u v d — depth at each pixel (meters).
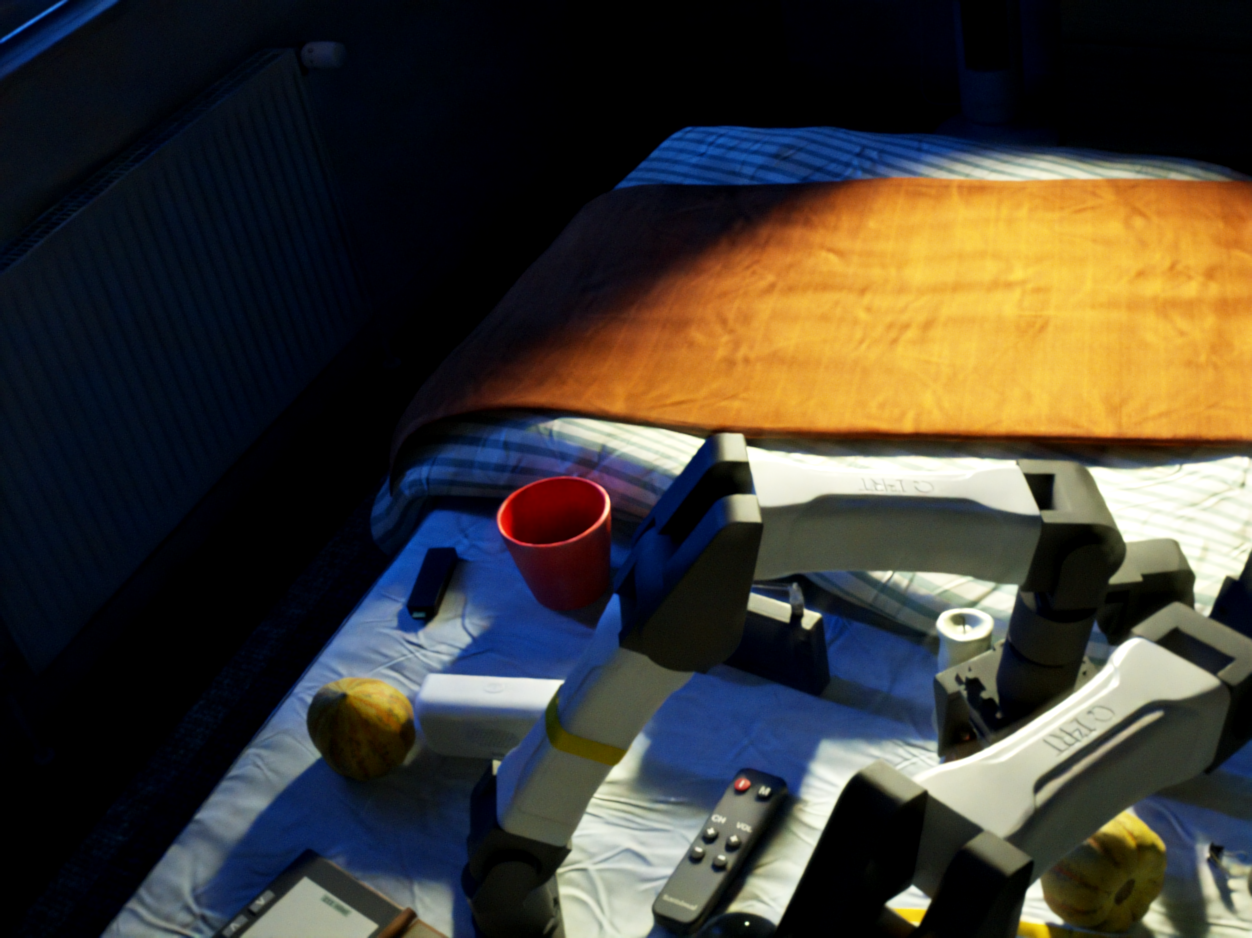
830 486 0.923
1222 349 1.479
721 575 0.905
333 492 2.671
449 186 3.199
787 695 1.325
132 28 2.311
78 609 2.237
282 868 1.263
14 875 2.049
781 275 1.746
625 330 1.710
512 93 3.376
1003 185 1.816
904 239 1.761
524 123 3.440
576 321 1.744
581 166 3.542
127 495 2.318
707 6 2.962
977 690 1.062
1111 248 1.668
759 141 2.019
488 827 1.056
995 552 0.929
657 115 3.699
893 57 3.546
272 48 2.627
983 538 0.924
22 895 2.015
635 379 1.622
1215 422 1.390
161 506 2.386
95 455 2.240
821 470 0.940
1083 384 1.476
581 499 1.482
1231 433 1.371
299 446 2.809
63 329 2.146
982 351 1.552
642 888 1.183
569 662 1.410
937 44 3.474
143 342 2.305
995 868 0.594
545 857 1.069
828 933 0.641
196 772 2.157
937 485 0.934
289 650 2.342
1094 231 1.703
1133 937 1.050
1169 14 2.721
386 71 2.942
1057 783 0.649
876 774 0.649
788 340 1.634
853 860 0.638
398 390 2.900
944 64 3.499
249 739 2.196
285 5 2.640
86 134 2.258
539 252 3.238
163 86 2.396
